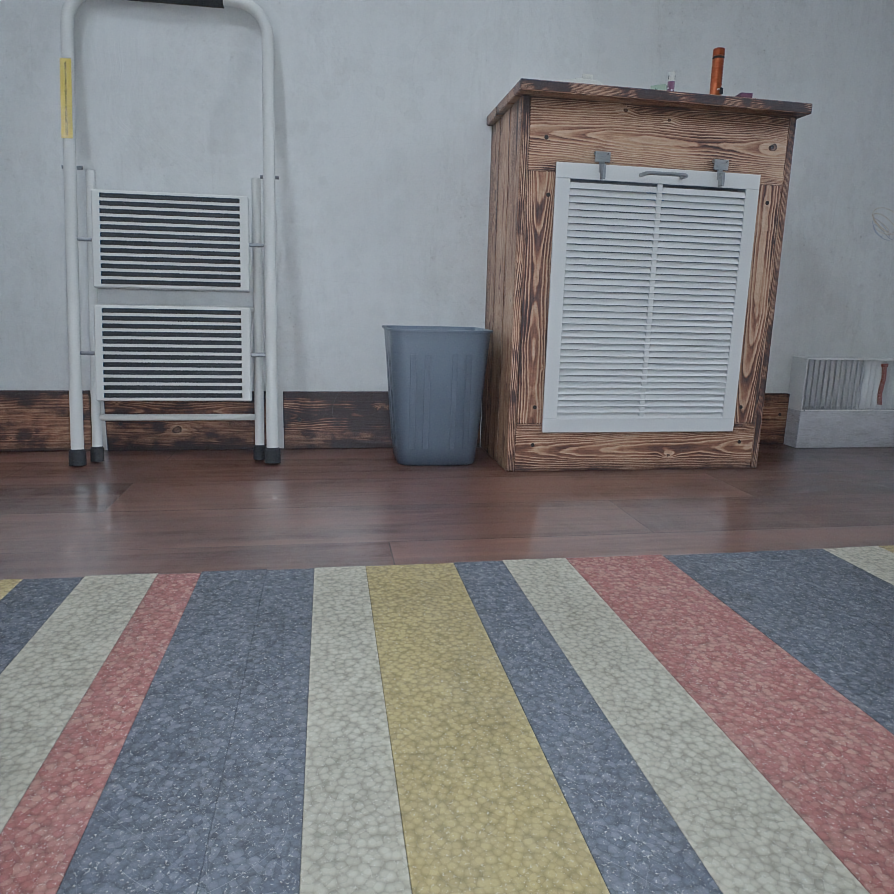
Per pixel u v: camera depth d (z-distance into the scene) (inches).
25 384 61.89
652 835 19.07
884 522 48.36
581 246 56.83
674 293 58.81
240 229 58.43
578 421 59.74
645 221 57.32
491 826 19.27
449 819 19.49
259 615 31.61
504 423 60.32
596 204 56.40
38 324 61.06
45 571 36.15
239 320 58.74
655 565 38.97
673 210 57.48
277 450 60.07
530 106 54.07
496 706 25.02
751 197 58.20
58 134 58.30
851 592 35.91
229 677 26.43
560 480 57.53
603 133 55.37
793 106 56.28
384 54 61.23
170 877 17.26
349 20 60.21
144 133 59.37
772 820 19.72
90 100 58.18
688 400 61.06
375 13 60.43
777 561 40.06
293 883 17.19
